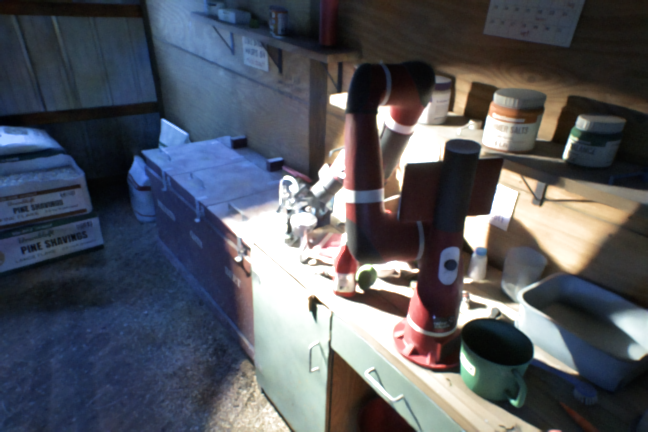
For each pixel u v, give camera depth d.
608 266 1.476
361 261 1.281
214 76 3.235
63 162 3.427
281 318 1.921
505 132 1.378
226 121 3.281
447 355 1.358
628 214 1.395
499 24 1.536
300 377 1.919
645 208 1.133
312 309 1.693
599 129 1.261
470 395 1.267
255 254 1.961
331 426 1.866
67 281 3.119
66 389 2.398
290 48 2.136
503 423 1.202
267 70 2.678
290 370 1.980
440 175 1.171
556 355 1.391
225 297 2.562
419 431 1.375
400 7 1.830
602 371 1.292
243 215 2.245
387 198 2.163
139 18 3.984
